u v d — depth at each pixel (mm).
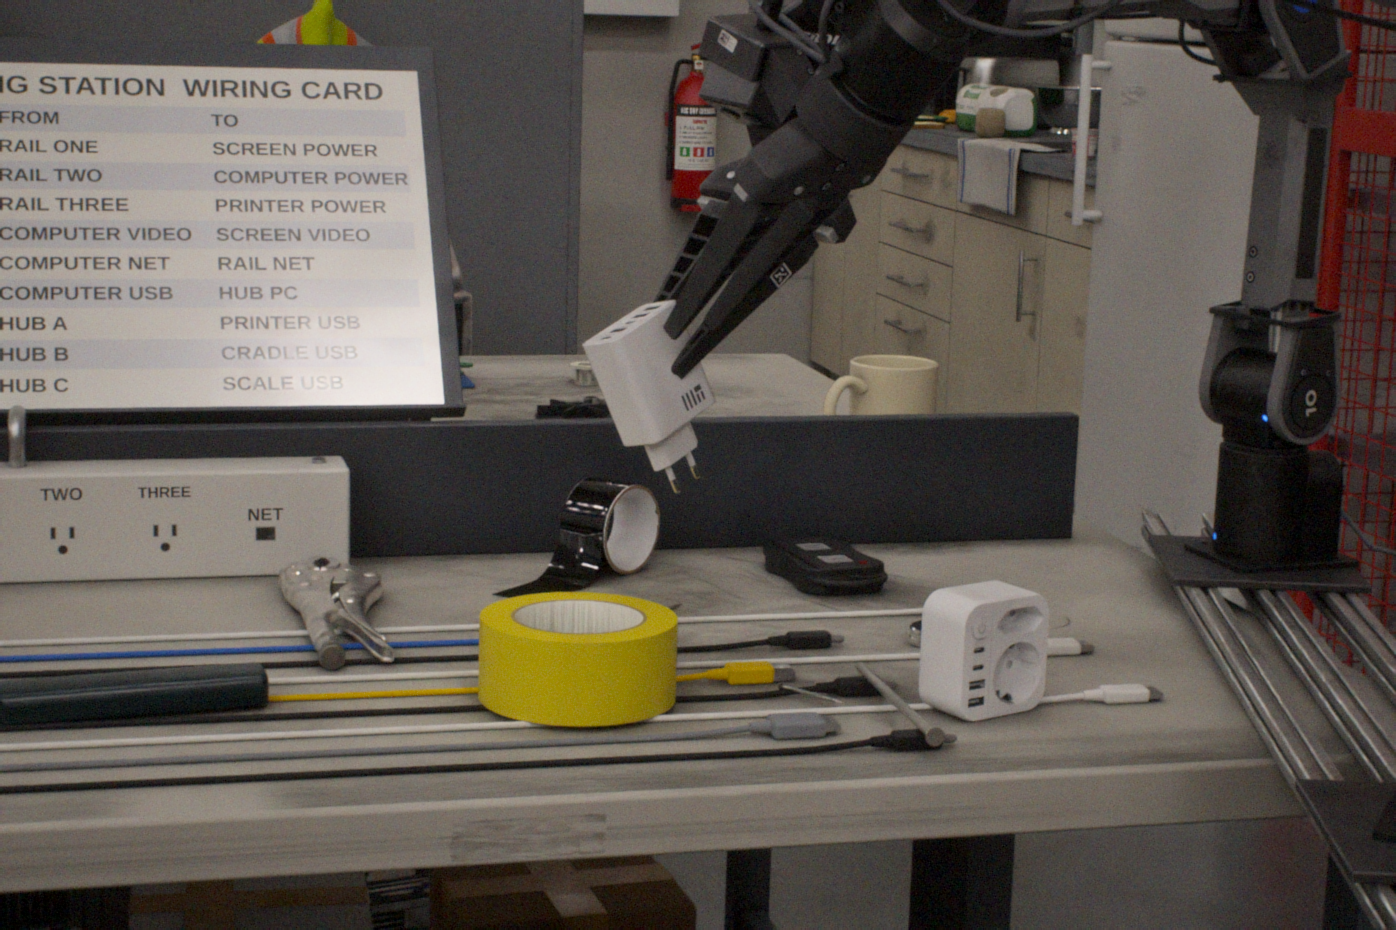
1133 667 1579
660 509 1857
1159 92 4667
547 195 4073
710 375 2693
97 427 1748
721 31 1337
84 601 1660
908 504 1905
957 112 6518
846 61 1280
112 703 1394
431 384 1844
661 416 1427
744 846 1322
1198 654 1615
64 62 1888
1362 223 4131
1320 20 1655
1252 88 1712
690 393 1444
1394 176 4128
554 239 4091
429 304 1871
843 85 1294
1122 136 4836
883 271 6801
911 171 6556
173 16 3870
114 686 1397
